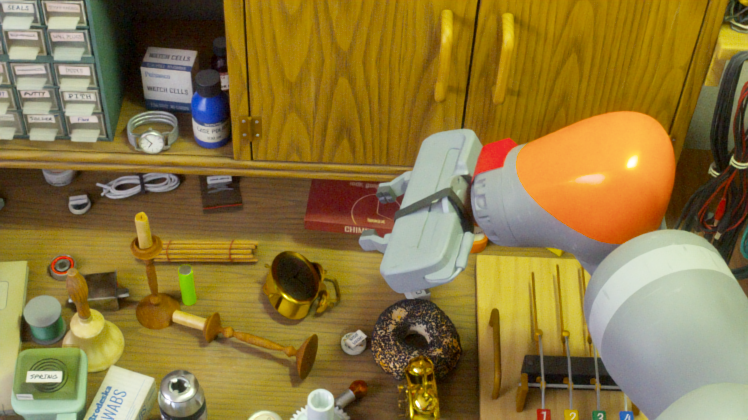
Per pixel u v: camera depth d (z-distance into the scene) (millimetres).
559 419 1406
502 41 1286
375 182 1587
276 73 1326
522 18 1260
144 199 1633
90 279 1499
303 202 1643
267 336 1491
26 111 1410
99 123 1462
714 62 1301
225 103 1409
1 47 1345
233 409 1417
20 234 1580
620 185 1065
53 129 1451
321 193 1569
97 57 1341
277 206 1636
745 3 1248
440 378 1454
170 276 1546
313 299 1483
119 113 1479
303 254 1582
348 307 1528
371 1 1245
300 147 1418
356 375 1459
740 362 898
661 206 1087
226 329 1459
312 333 1498
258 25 1272
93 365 1436
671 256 949
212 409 1415
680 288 921
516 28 1271
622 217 1080
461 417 1426
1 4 1302
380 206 1559
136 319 1497
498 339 1432
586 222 1094
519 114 1372
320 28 1275
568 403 1422
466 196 1228
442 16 1250
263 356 1471
